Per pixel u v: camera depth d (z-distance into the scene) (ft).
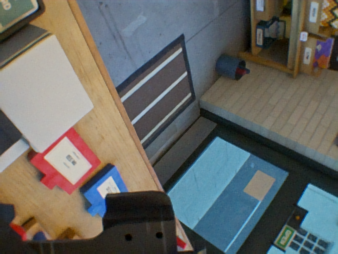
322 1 5.695
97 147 1.433
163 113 6.798
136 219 0.342
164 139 7.324
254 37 7.921
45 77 0.821
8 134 0.801
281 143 6.639
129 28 4.972
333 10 5.995
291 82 7.535
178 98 7.030
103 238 0.330
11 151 0.901
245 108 7.241
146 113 6.305
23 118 0.815
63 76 0.869
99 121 1.373
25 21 0.857
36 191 1.230
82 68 1.173
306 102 6.935
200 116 8.132
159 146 7.276
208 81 7.855
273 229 5.517
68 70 0.875
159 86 6.271
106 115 1.393
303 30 6.568
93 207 1.511
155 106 6.451
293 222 5.512
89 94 1.259
